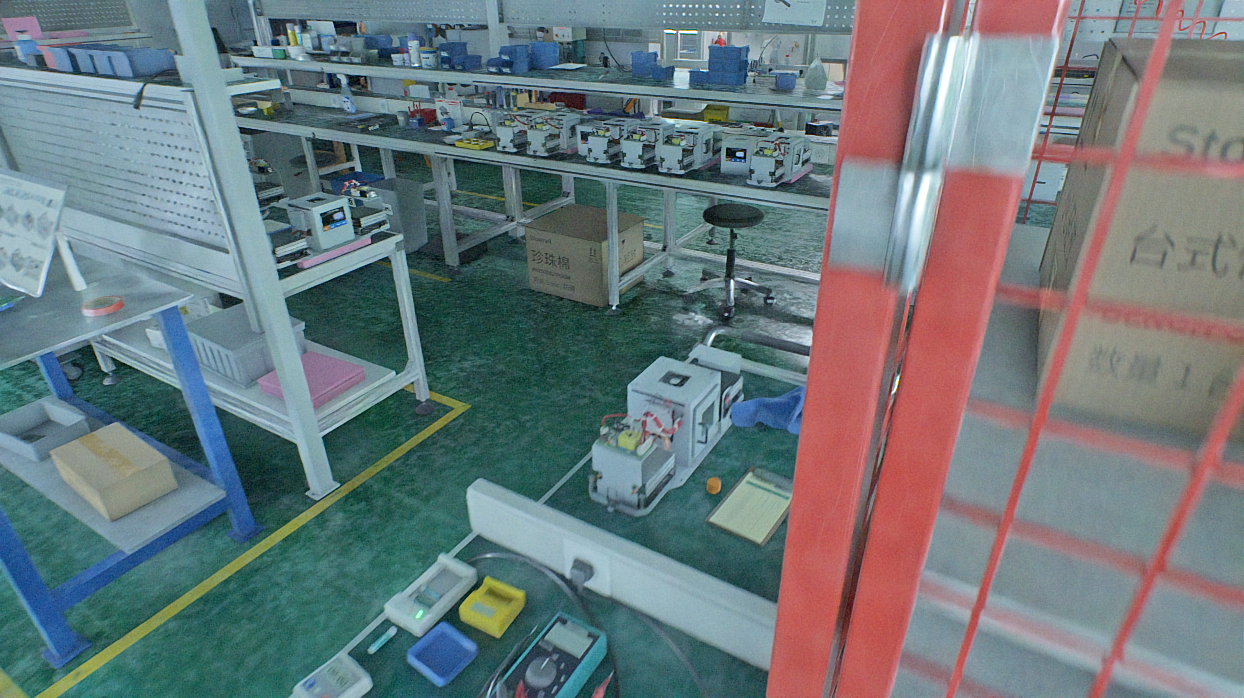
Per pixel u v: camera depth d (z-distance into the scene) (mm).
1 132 2739
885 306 264
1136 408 474
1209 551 375
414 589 1108
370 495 2556
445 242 4336
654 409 1404
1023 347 576
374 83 5183
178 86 2018
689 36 9978
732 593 988
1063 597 349
